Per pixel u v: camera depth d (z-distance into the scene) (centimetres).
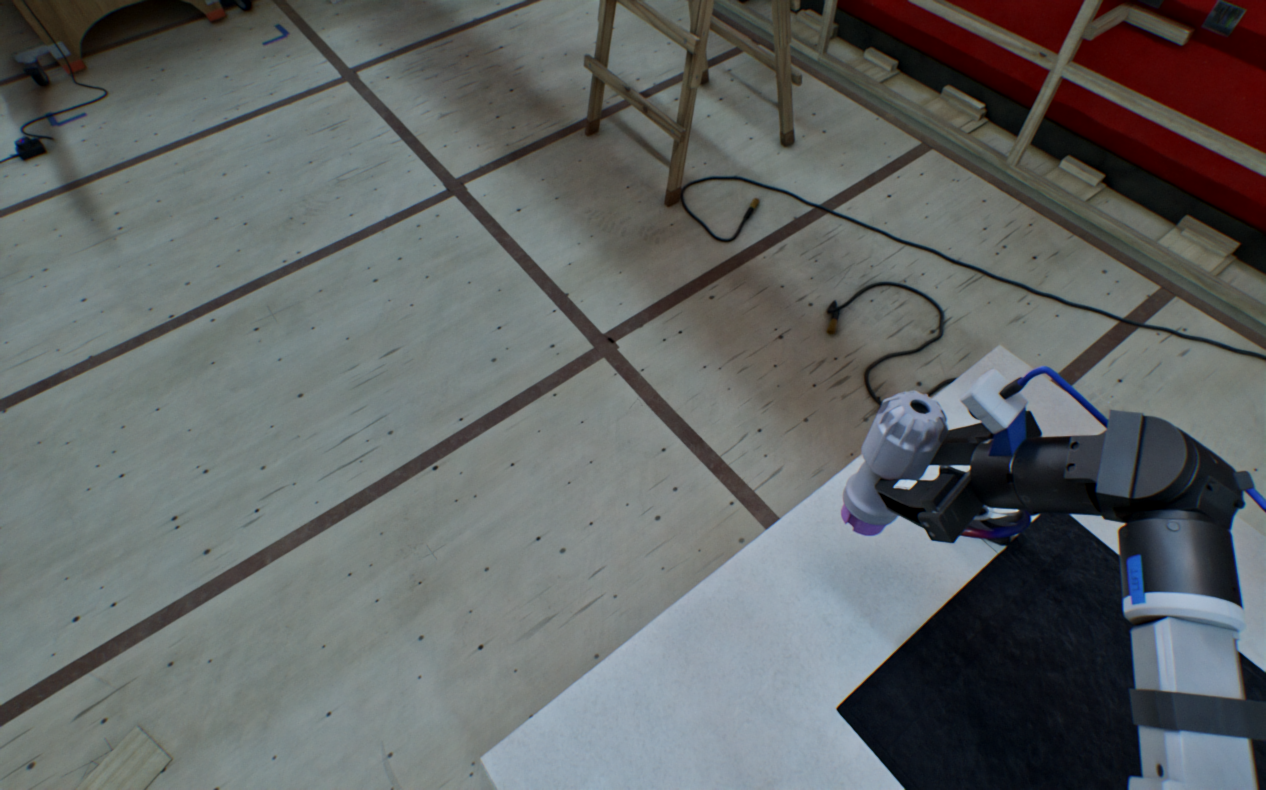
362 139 263.0
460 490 178.0
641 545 168.3
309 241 232.0
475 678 151.9
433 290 217.9
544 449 184.2
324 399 195.2
